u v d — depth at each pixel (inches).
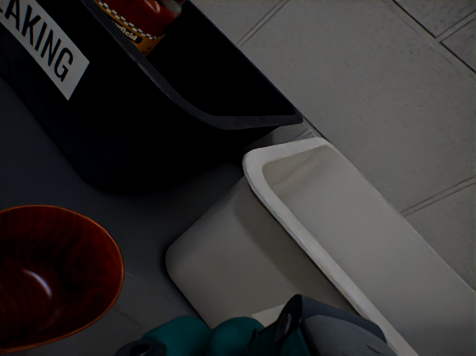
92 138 10.47
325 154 17.10
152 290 10.29
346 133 18.62
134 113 9.12
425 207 17.64
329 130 19.00
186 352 4.10
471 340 15.65
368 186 16.65
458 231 17.16
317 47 18.24
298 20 18.35
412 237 16.10
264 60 19.77
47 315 7.30
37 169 10.52
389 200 18.41
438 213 17.41
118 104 9.35
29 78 11.35
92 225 7.24
